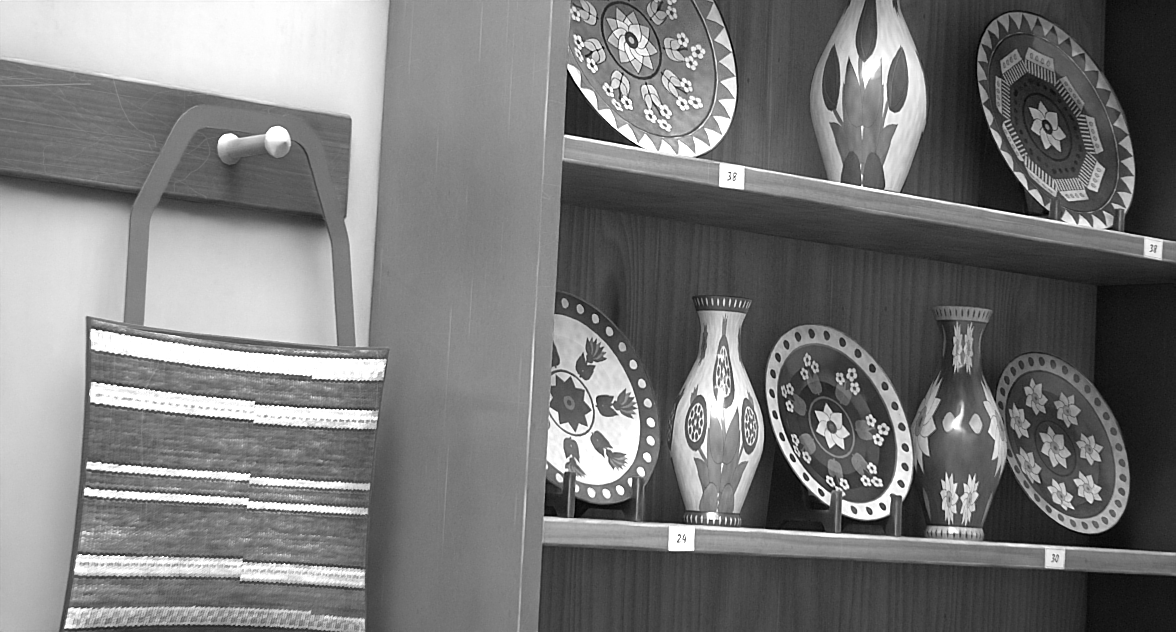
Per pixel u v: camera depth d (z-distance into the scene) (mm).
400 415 2377
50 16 2243
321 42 2419
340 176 2402
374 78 2455
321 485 2295
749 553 2381
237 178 2332
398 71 2439
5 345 2202
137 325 2207
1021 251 2758
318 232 2407
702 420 2493
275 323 2373
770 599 2726
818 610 2769
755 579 2714
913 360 2879
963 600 2911
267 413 2261
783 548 2406
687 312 2671
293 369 2285
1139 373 3019
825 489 2597
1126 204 2911
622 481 2428
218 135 2321
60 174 2220
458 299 2323
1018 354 2989
